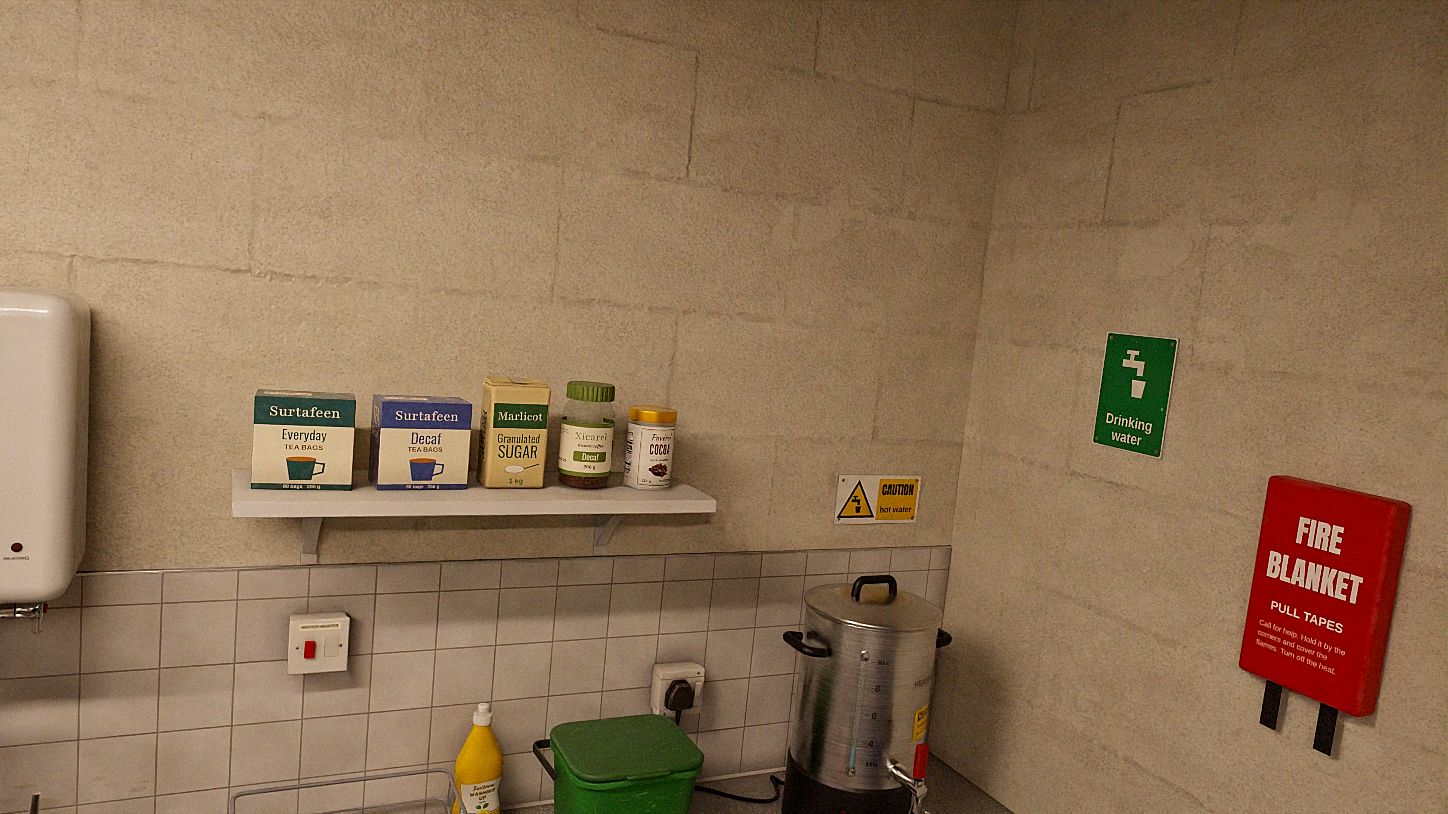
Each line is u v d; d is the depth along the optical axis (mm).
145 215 1407
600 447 1586
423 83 1539
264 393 1395
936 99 1948
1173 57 1663
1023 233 1964
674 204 1746
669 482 1667
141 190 1400
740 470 1880
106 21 1354
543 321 1675
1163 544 1646
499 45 1580
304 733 1596
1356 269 1380
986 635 2017
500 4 1571
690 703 1816
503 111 1597
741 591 1910
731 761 1957
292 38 1453
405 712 1662
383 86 1516
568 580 1753
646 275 1742
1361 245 1375
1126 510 1716
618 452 1768
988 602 2015
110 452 1430
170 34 1388
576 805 1530
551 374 1695
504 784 1757
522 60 1598
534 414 1542
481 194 1601
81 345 1287
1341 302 1397
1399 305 1328
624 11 1658
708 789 1892
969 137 1995
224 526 1509
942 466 2087
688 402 1813
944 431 2076
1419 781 1285
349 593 1595
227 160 1440
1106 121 1786
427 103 1546
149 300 1424
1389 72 1350
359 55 1495
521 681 1743
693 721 1906
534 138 1625
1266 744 1473
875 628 1635
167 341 1441
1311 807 1410
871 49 1870
